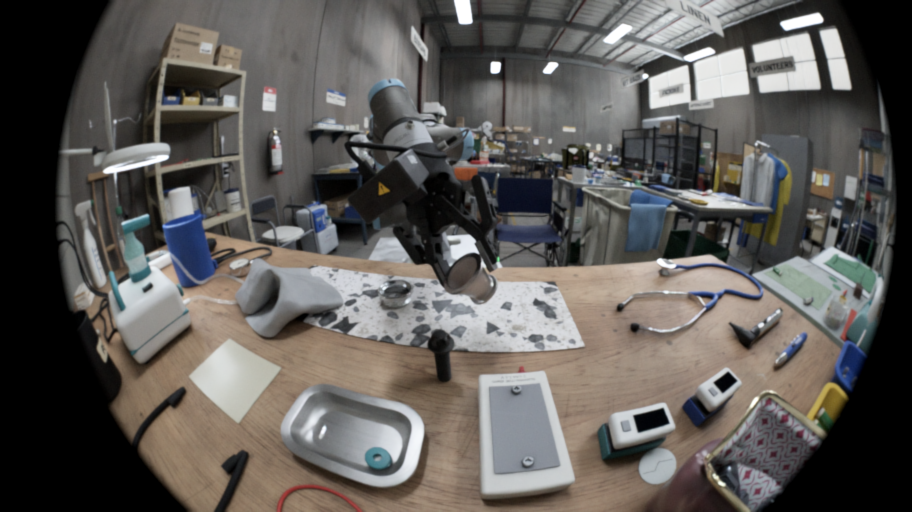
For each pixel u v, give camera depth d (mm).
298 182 2390
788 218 1319
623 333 272
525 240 1744
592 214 1795
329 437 122
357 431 138
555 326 305
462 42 9426
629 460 98
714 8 2978
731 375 109
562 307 348
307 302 276
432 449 135
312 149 2612
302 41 1982
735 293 276
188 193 404
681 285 360
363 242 2860
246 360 170
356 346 254
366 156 3065
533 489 82
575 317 322
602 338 270
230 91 1214
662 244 1349
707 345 198
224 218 1042
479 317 332
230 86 1197
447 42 8677
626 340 257
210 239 409
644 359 216
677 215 2488
